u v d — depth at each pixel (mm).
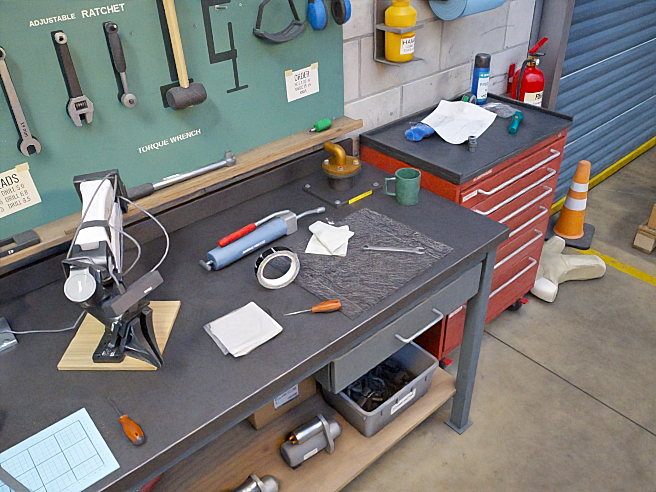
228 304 1348
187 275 1453
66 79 1284
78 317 1326
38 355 1221
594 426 2055
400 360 2061
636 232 3137
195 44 1464
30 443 1020
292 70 1712
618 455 1947
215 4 1454
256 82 1642
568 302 2653
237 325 1257
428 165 1794
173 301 1345
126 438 1029
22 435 1040
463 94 2317
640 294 2681
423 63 2140
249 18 1538
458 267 1476
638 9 3058
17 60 1199
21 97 1235
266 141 1758
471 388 1968
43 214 1378
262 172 1789
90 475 961
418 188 1694
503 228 1588
